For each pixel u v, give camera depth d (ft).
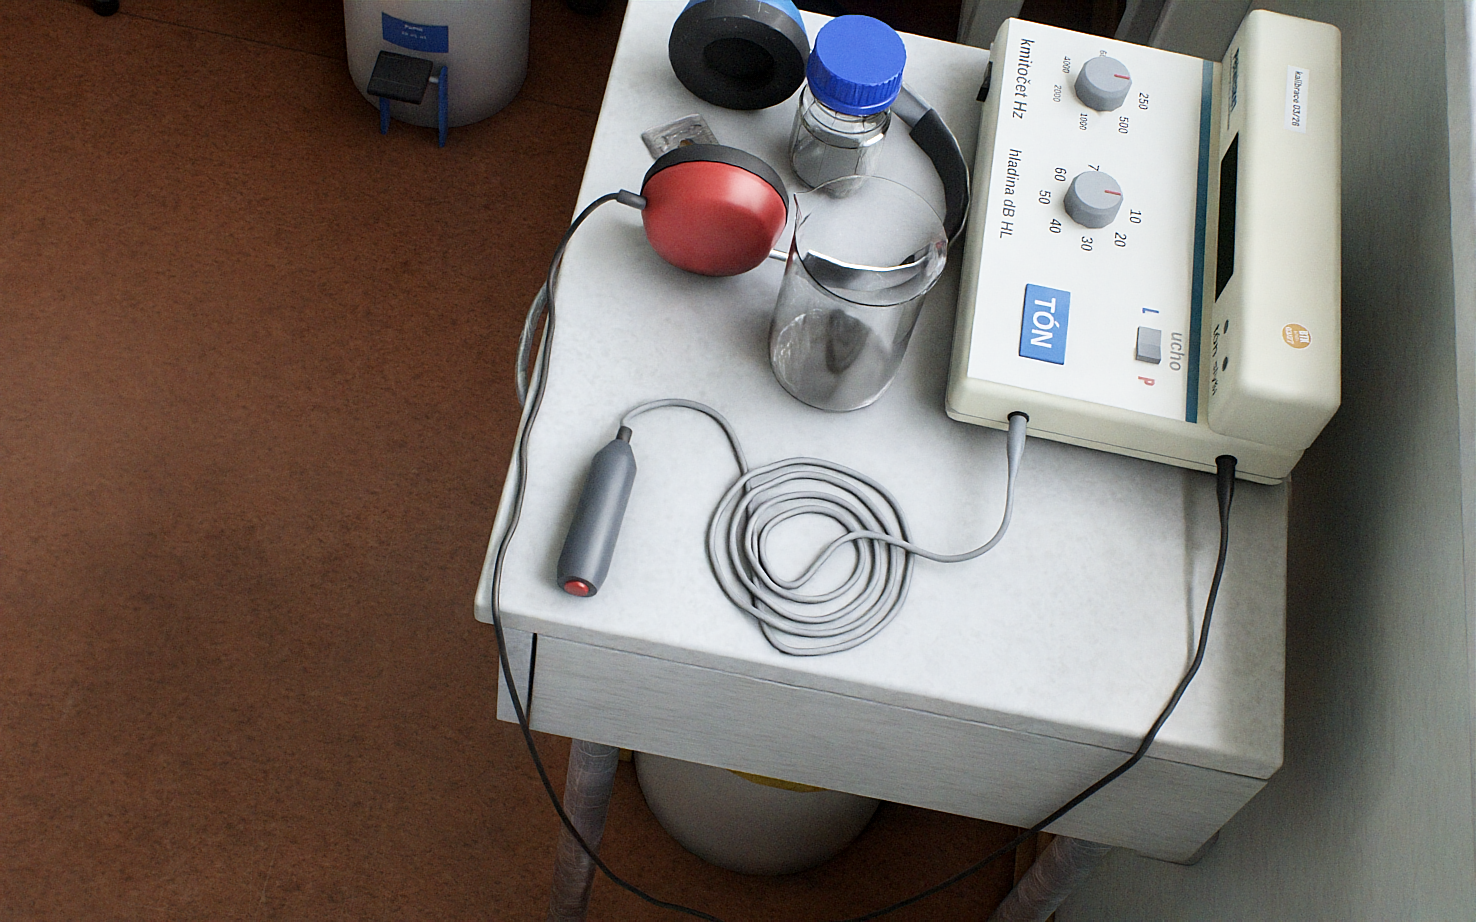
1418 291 3.732
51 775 5.579
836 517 3.464
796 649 3.322
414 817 5.662
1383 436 3.761
